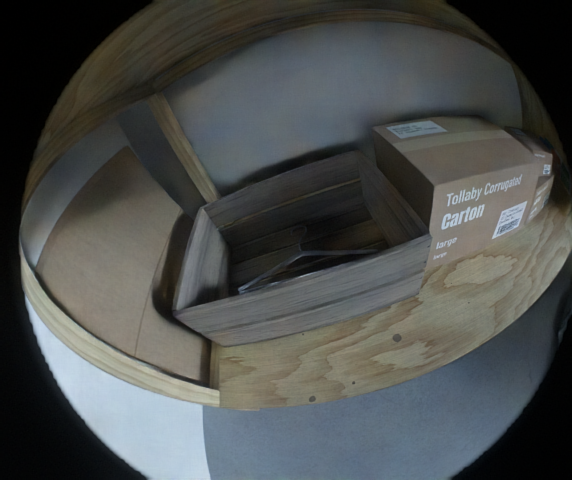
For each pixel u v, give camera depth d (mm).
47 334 140
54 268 215
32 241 153
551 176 293
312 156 767
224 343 485
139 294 444
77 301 260
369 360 393
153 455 239
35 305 72
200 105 575
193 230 545
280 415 526
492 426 210
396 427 402
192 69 432
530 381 210
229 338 464
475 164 307
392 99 618
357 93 605
